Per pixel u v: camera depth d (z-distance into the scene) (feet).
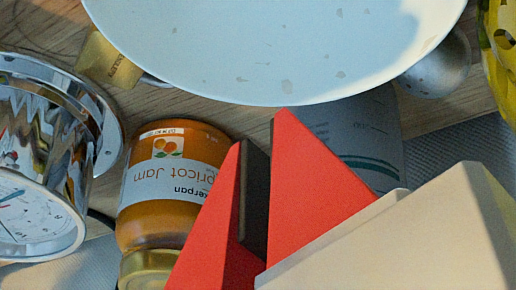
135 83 1.240
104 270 1.895
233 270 0.401
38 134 1.225
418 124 1.405
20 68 1.253
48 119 1.255
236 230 0.429
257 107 1.371
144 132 1.382
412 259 0.216
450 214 0.216
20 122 1.213
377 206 0.310
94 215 1.732
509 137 1.394
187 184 1.293
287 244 0.362
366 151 1.128
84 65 1.201
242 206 0.443
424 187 0.233
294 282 0.252
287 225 0.375
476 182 0.219
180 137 1.351
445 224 0.215
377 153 1.135
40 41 1.222
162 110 1.386
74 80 1.278
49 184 1.202
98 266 1.919
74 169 1.277
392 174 1.129
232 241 0.418
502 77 0.862
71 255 2.014
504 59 0.803
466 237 0.205
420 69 1.074
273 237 0.377
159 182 1.291
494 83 0.873
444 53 1.062
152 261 1.220
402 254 0.220
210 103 1.364
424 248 0.215
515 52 0.770
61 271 2.002
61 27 1.191
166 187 1.283
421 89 1.098
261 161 0.497
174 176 1.297
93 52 1.172
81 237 1.333
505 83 0.860
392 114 1.224
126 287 1.279
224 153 1.390
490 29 0.824
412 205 0.232
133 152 1.375
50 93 1.281
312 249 0.325
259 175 0.482
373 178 1.102
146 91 1.336
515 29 0.759
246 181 0.462
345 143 1.133
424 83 1.085
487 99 1.331
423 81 1.083
